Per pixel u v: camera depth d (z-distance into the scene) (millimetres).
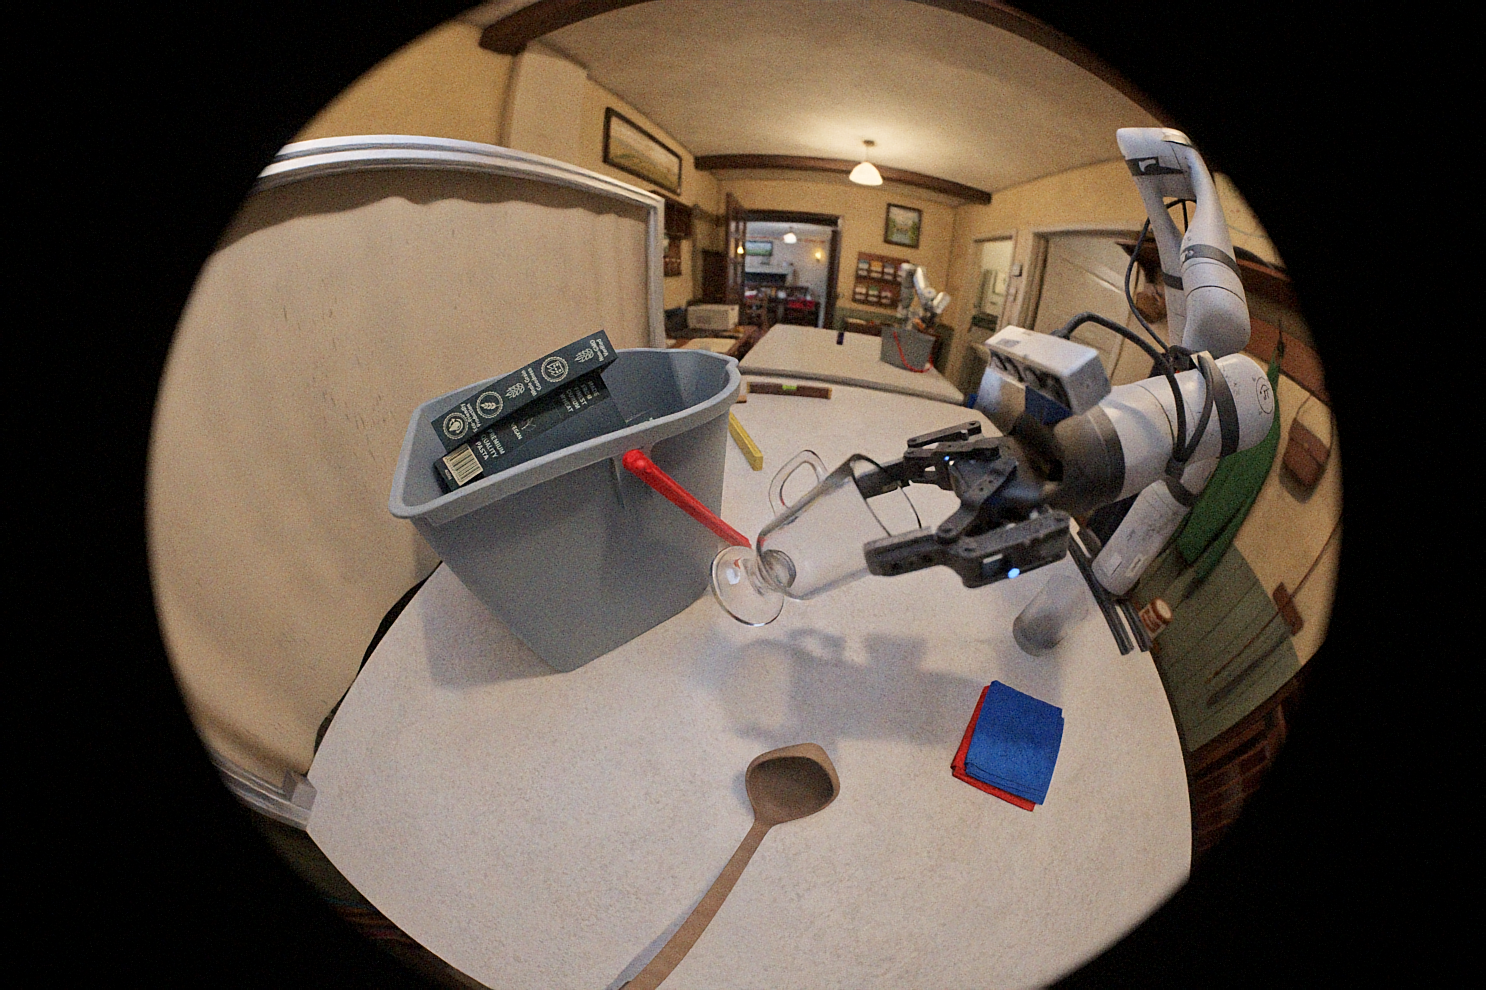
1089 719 251
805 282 8013
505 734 261
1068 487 139
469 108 323
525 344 573
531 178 368
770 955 104
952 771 247
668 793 242
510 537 211
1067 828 149
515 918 97
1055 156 708
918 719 301
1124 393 124
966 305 2736
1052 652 345
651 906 144
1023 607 413
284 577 169
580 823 203
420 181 195
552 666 323
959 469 193
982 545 138
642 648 371
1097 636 351
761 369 1915
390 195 162
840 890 160
